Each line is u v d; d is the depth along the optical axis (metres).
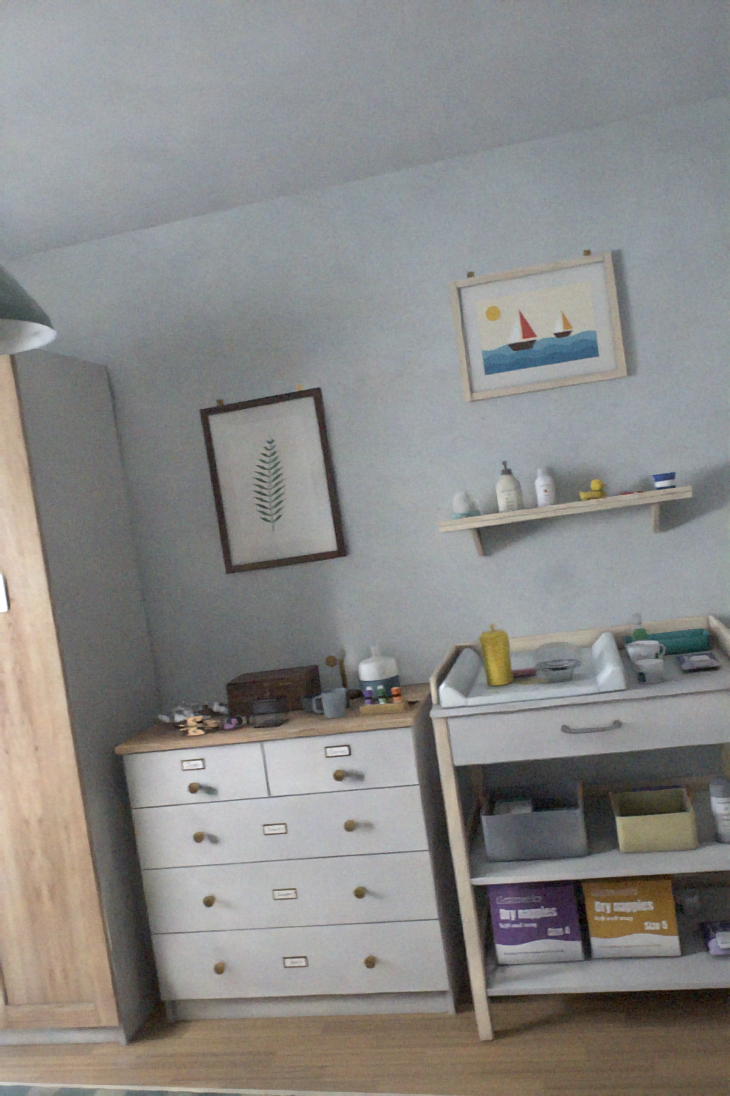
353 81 2.316
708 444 2.842
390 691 2.865
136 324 3.197
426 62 2.273
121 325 3.209
